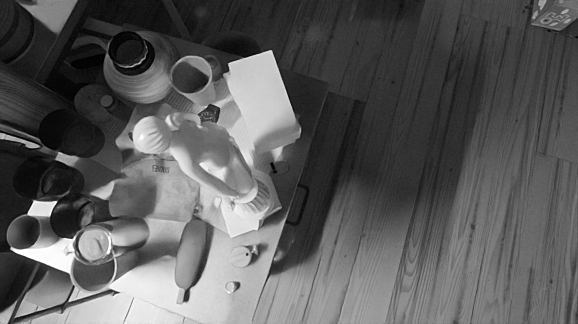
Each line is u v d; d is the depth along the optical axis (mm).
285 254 1405
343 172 1483
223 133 463
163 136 335
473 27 1641
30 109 643
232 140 482
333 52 1628
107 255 501
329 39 1645
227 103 737
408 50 1620
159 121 336
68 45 760
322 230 1425
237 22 1681
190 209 671
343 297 1359
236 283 647
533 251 1384
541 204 1429
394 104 1555
